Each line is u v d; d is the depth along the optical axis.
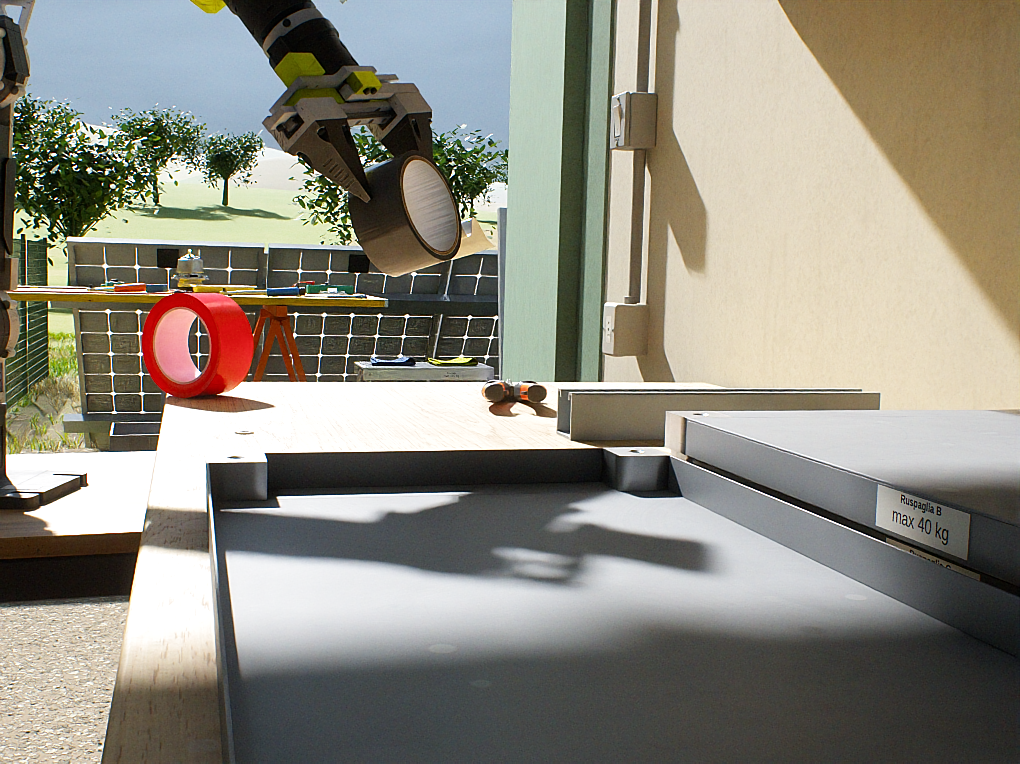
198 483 0.774
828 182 1.313
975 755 0.361
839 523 0.607
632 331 1.823
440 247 0.981
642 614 0.500
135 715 0.378
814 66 1.342
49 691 2.586
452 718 0.379
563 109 2.158
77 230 43.588
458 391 1.394
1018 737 0.376
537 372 2.489
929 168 1.133
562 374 2.207
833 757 0.356
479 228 1.027
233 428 1.034
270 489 0.753
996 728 0.383
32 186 42.692
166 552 0.590
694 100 1.662
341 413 1.158
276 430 1.029
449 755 0.350
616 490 0.782
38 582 0.887
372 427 1.064
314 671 0.419
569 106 2.158
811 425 0.765
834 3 1.301
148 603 0.501
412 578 0.548
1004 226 1.029
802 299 1.369
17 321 1.050
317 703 0.389
